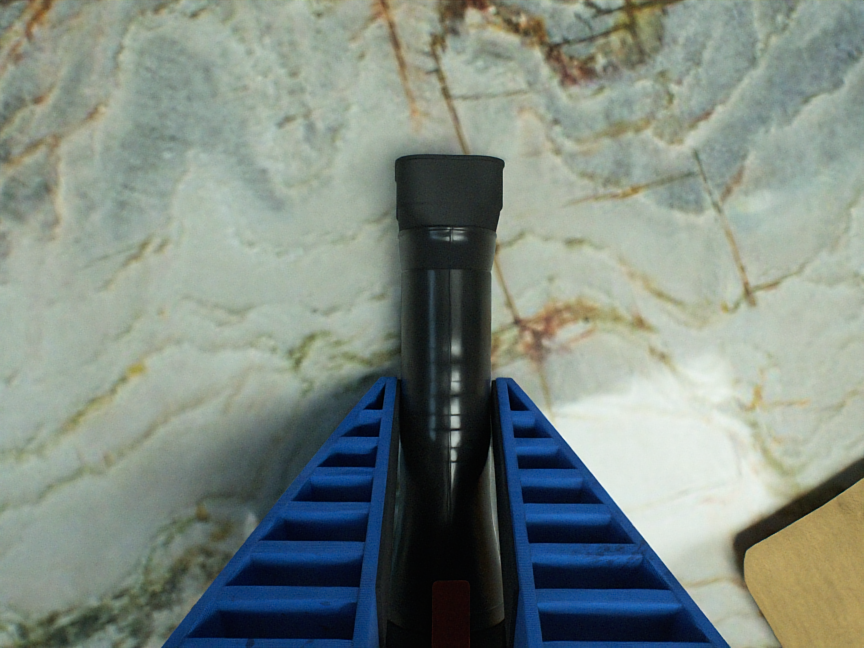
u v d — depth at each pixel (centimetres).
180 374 20.8
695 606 13.1
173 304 20.8
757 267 21.8
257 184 21.0
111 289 20.7
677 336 21.6
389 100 21.3
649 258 21.7
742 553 21.6
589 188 21.6
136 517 20.6
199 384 20.8
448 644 17.1
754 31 22.0
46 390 20.5
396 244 21.2
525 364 21.4
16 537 20.4
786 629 20.7
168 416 20.7
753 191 21.9
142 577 20.6
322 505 15.4
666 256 21.7
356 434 18.5
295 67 21.2
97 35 20.9
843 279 22.0
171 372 20.8
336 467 16.5
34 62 20.8
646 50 21.8
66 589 20.4
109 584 20.5
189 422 20.8
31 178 20.7
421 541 18.2
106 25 20.9
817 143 22.1
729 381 21.7
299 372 21.0
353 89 21.3
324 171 21.2
